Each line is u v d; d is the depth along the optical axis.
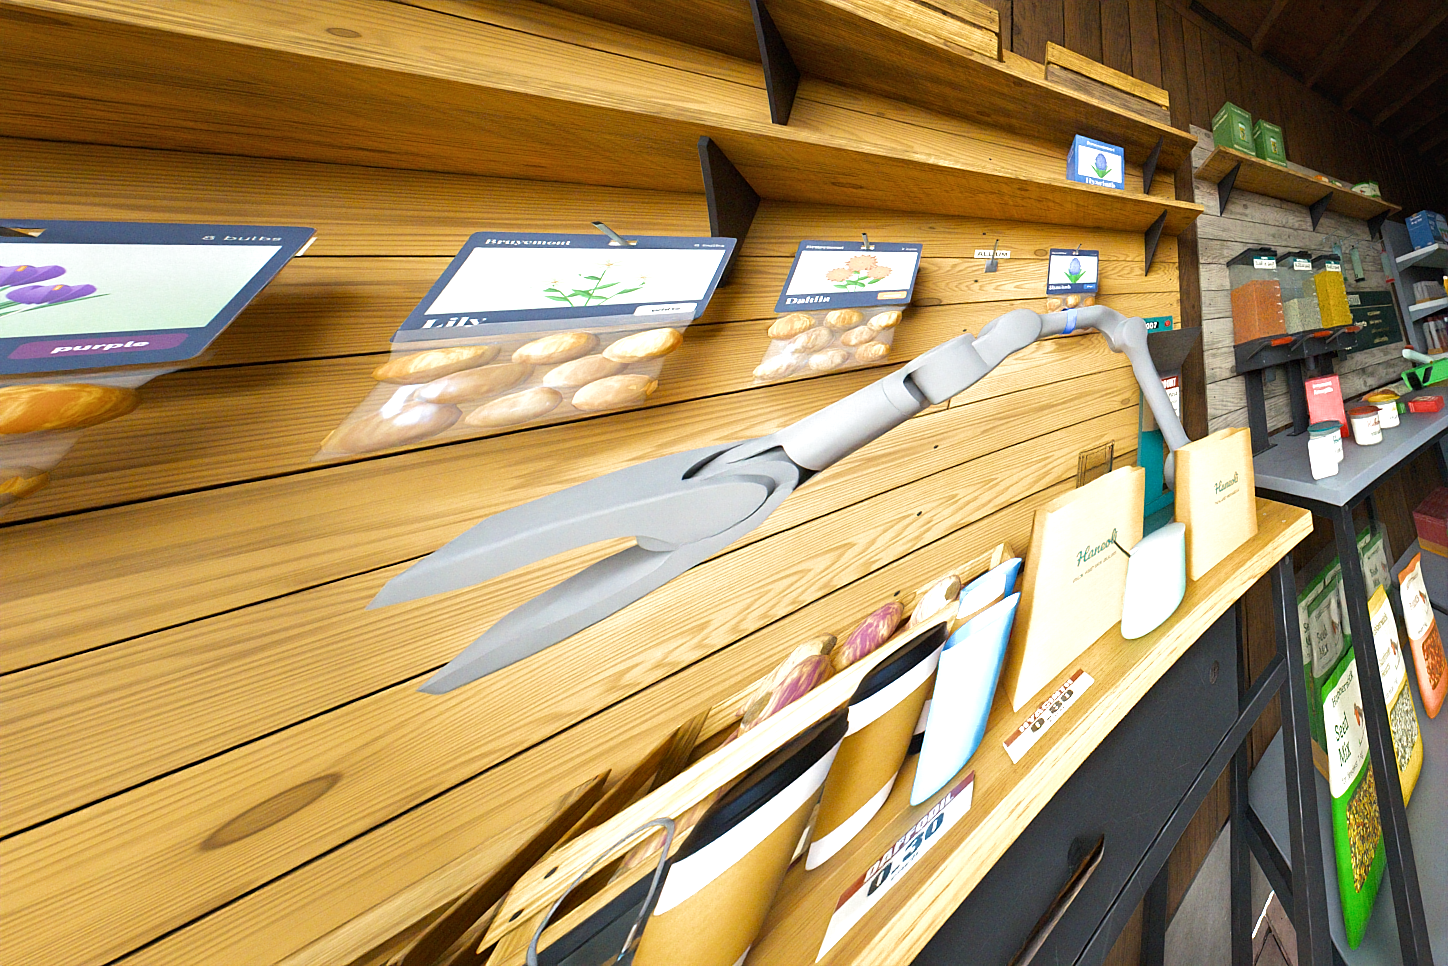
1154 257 1.436
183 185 0.744
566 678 0.736
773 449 0.521
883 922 0.415
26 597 0.663
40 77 0.664
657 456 0.795
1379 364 2.339
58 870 0.644
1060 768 0.480
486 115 0.716
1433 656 1.266
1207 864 1.125
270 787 0.674
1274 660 0.722
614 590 0.476
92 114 0.703
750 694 0.765
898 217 1.021
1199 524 0.689
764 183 0.883
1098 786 0.529
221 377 0.714
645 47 0.931
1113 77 1.283
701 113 0.746
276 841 0.671
